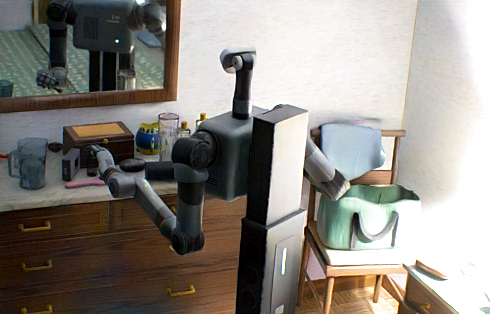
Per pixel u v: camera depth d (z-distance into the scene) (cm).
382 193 438.8
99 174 378.3
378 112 459.0
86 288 375.6
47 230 360.8
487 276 376.0
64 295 372.9
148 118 415.2
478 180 376.6
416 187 459.6
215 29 412.1
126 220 371.4
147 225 376.7
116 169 351.3
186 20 405.7
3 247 356.5
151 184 373.1
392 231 423.7
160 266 385.0
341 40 437.3
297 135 323.1
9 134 394.2
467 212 379.6
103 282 377.8
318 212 428.4
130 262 378.7
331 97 446.1
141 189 345.4
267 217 323.1
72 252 367.5
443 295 374.4
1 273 359.5
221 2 408.7
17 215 354.1
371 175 449.5
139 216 372.9
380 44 445.9
